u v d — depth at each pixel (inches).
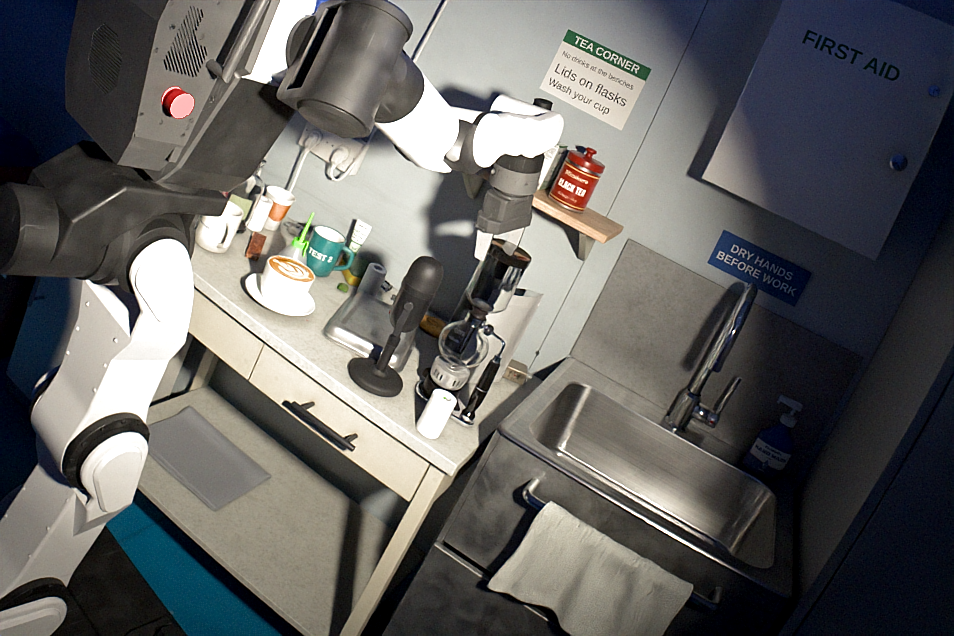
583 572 42.27
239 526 58.66
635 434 57.85
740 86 63.48
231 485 62.88
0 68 97.19
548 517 43.64
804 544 45.81
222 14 35.13
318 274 66.11
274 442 72.25
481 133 42.53
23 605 37.55
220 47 35.70
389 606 66.31
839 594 39.18
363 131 34.32
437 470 48.20
